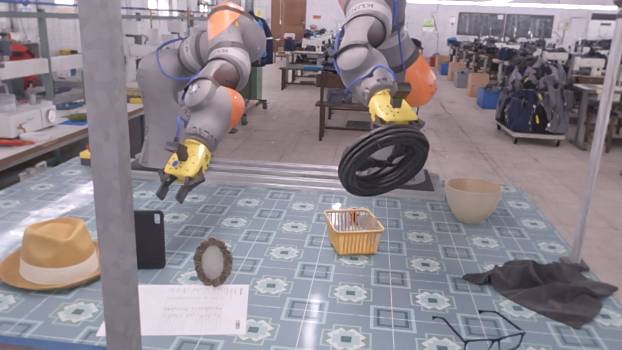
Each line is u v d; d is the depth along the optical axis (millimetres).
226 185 2029
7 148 2634
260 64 7755
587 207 1393
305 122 7595
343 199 1919
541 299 1247
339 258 1442
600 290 1296
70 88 4631
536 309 1210
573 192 4803
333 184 1977
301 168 2184
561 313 1183
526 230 1691
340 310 1184
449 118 8353
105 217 652
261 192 1963
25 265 1254
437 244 1558
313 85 11446
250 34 1746
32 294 1203
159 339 1054
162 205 1792
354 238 1571
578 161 5937
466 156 5975
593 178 1369
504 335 1111
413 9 21462
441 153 6070
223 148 5927
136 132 5008
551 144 6755
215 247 1263
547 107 6508
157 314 1141
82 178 2049
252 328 1103
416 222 1724
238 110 1518
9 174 3919
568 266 1417
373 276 1348
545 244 1587
